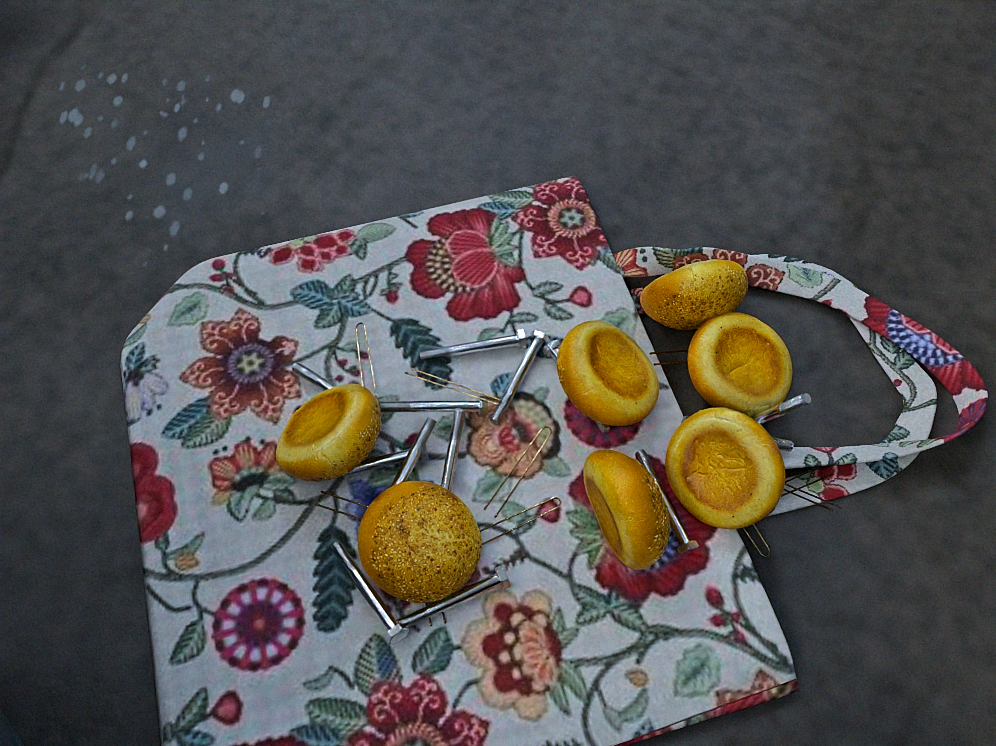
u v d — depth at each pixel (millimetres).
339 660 570
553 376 665
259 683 564
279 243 731
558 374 626
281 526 611
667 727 557
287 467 592
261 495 621
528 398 656
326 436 580
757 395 642
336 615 583
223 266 715
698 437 591
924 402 657
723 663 564
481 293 699
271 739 549
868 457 628
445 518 568
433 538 563
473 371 667
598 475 558
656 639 575
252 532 609
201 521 613
